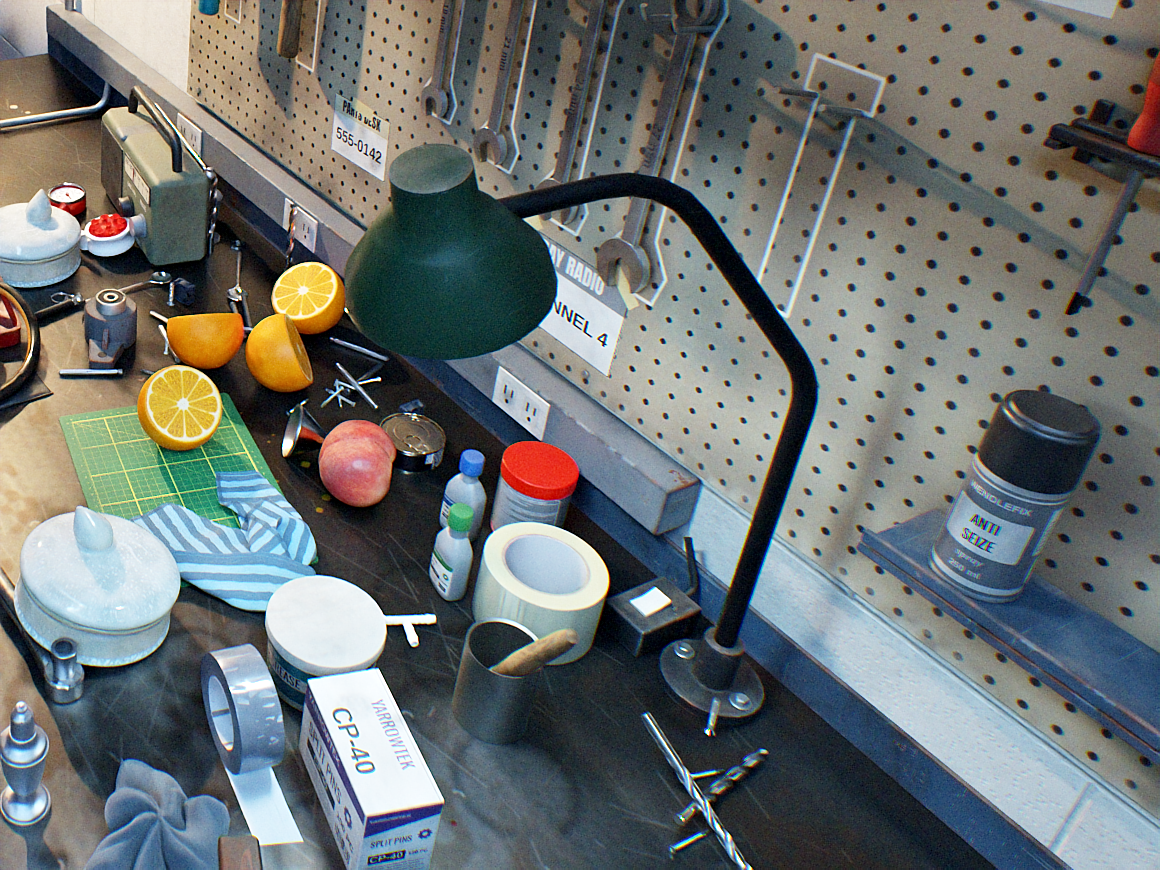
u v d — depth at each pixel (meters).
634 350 1.229
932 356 0.946
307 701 1.036
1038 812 0.961
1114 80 0.797
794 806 1.024
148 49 2.179
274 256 1.827
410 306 0.823
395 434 1.415
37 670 1.150
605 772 1.053
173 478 1.385
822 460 1.054
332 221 1.668
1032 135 0.849
